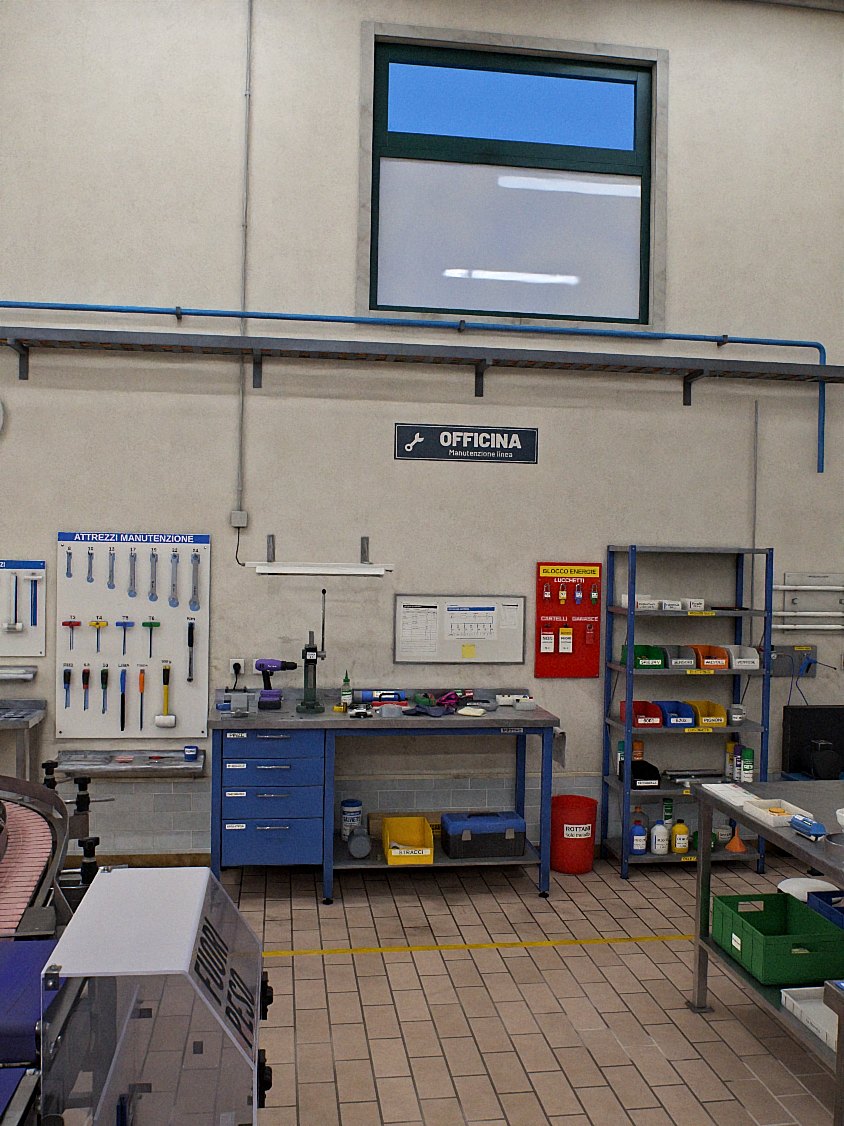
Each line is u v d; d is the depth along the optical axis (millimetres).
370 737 5376
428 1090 3107
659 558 5582
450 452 5404
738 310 5620
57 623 5117
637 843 5249
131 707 5177
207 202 5203
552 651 5461
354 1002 3713
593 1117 2967
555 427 5485
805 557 5704
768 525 5669
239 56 5210
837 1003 1834
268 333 5260
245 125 5199
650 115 5590
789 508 5685
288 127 5253
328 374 5308
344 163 5298
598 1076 3206
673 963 4116
